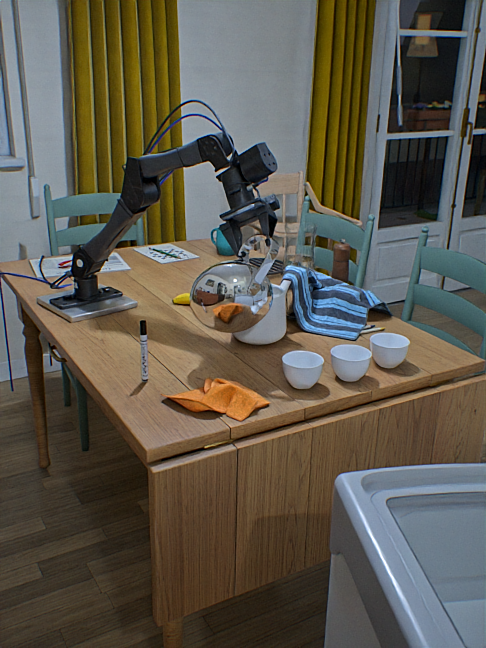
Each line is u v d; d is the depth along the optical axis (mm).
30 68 2792
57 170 2974
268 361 1598
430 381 1558
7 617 1858
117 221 1746
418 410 1524
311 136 3340
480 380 1599
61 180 2996
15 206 2938
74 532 2183
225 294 1438
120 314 1862
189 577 1348
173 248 2477
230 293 1438
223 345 1680
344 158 3412
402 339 1597
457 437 1626
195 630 1827
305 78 3422
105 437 2716
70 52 2690
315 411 1411
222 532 1352
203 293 1453
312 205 3447
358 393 1457
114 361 1581
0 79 2820
